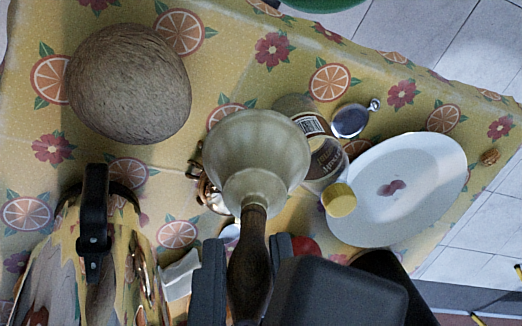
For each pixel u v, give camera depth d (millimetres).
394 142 653
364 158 657
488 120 697
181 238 684
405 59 655
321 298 94
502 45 1586
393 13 1413
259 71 554
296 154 356
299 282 95
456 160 706
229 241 706
